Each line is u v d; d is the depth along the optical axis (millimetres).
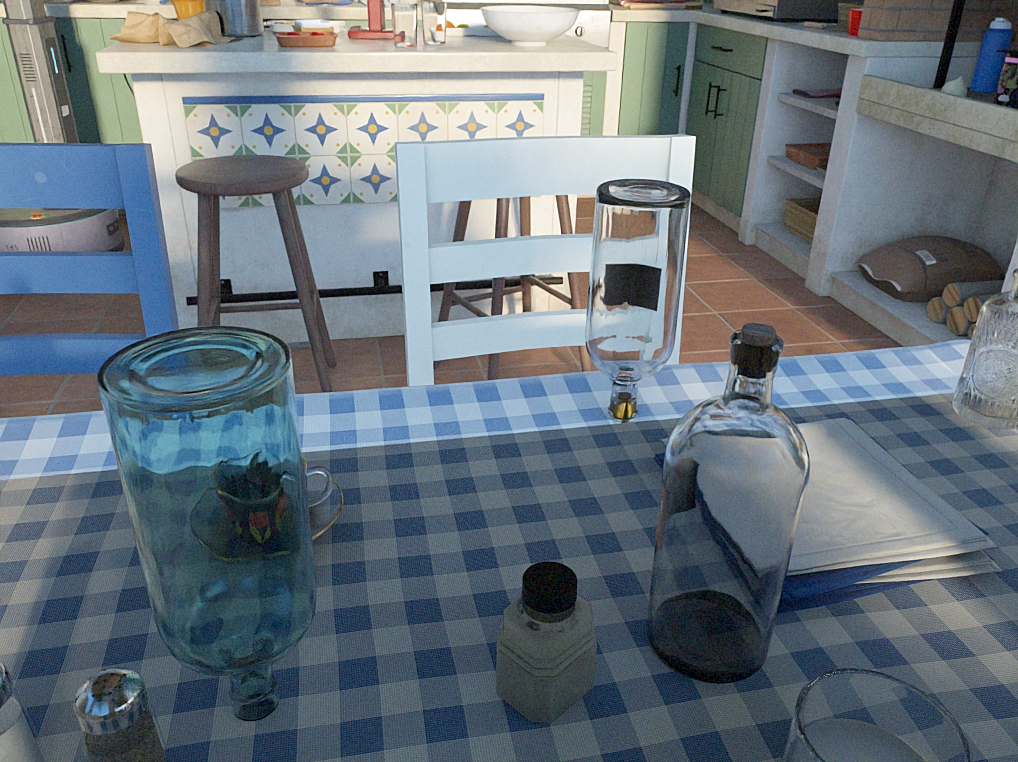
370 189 2563
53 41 2984
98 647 557
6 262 1048
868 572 620
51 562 631
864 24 2857
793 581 608
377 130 2487
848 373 938
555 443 799
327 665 547
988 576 640
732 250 3708
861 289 3024
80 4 3522
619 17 3983
